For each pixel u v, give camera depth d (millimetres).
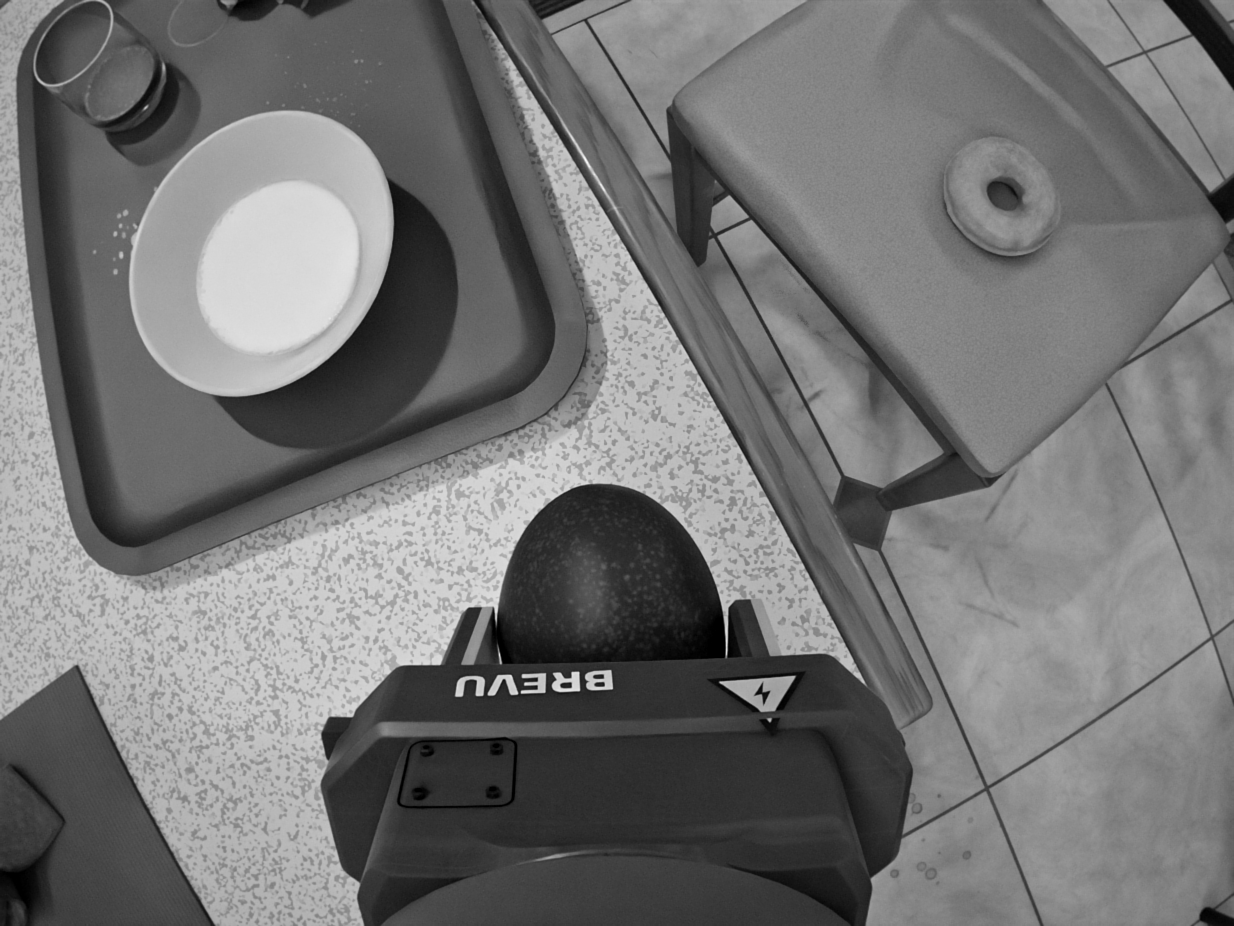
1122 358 746
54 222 517
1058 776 1168
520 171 485
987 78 758
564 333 476
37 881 493
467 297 499
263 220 488
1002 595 1195
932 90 762
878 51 769
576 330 476
